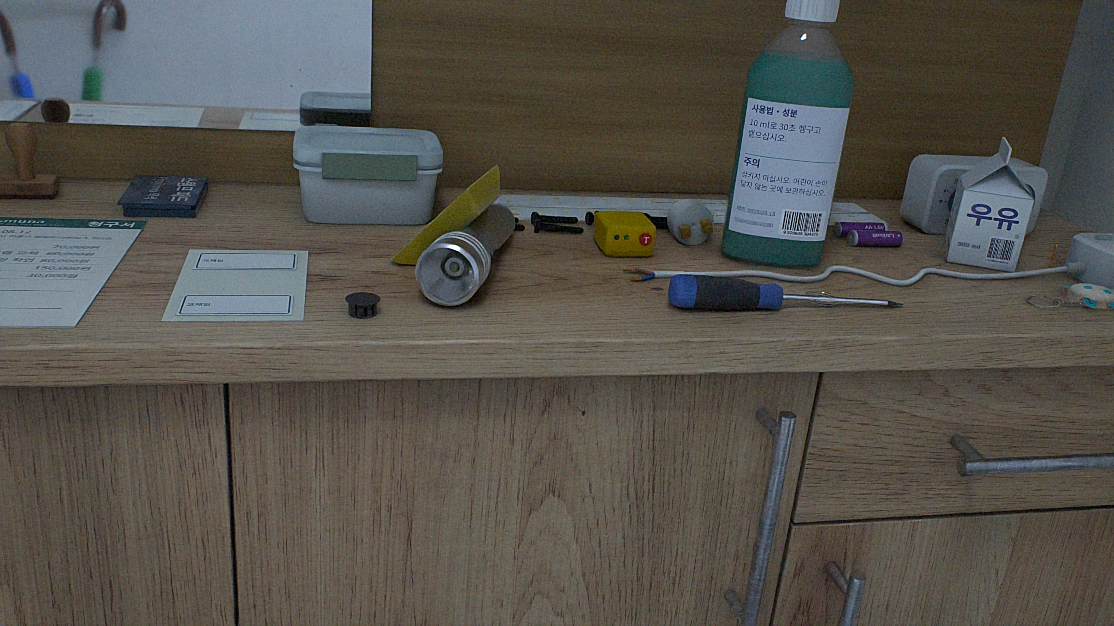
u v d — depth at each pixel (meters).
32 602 0.649
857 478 0.757
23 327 0.586
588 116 0.953
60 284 0.648
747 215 0.795
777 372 0.681
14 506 0.621
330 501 0.668
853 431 0.739
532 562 0.723
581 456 0.697
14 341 0.568
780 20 0.957
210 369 0.594
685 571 0.756
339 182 0.799
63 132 0.859
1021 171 0.932
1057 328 0.732
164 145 0.881
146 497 0.638
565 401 0.677
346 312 0.648
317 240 0.776
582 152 0.966
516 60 0.918
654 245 0.837
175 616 0.676
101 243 0.726
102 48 0.837
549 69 0.928
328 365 0.609
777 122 0.764
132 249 0.723
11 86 0.833
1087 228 1.080
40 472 0.617
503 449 0.681
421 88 0.910
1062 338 0.722
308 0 0.857
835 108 0.758
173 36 0.845
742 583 0.773
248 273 0.696
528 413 0.674
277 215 0.826
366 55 0.885
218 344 0.589
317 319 0.633
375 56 0.890
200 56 0.856
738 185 0.793
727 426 0.713
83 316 0.608
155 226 0.775
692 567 0.756
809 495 0.754
